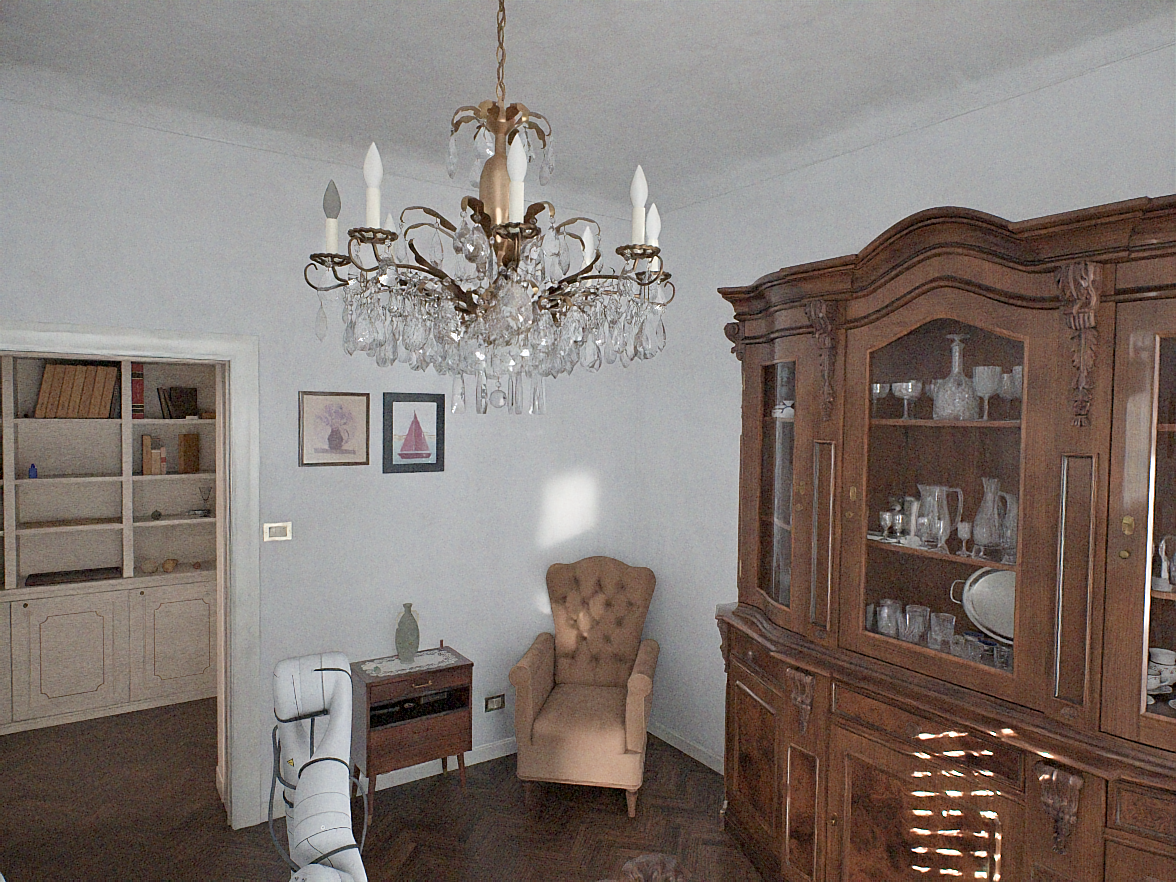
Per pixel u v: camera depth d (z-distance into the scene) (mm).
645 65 2659
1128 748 1949
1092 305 1964
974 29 2382
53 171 2863
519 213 1235
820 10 2282
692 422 4049
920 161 2928
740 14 2311
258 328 3289
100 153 2943
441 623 3826
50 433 4579
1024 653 2168
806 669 2679
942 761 2319
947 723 2299
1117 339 1965
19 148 2803
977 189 2742
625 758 3409
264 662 3356
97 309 2958
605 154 3583
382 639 3656
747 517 3294
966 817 2257
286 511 3384
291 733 1094
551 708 3586
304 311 3394
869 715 2536
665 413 4238
